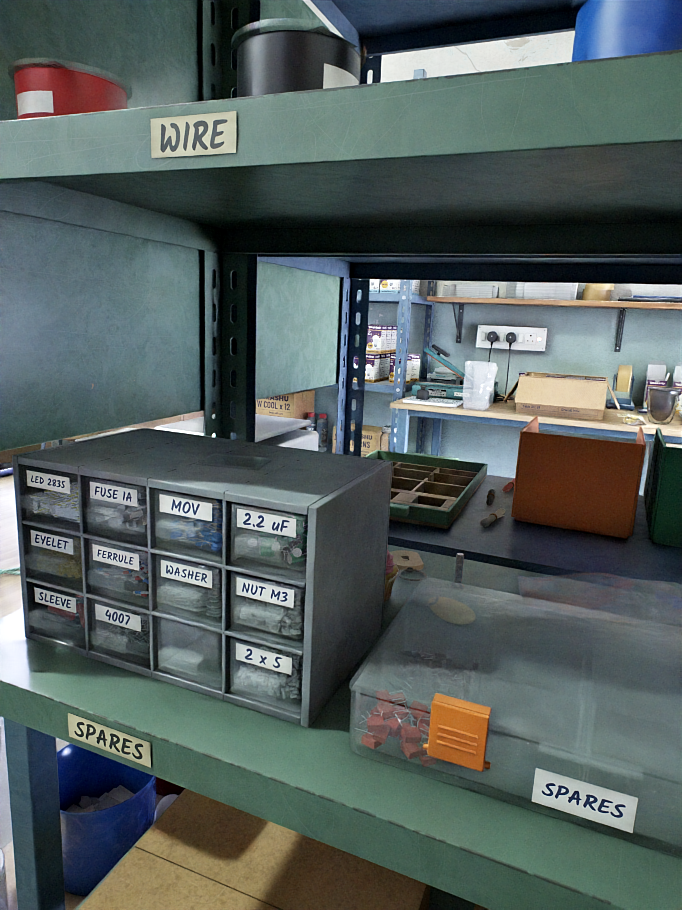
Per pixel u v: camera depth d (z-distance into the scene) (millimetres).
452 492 926
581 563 705
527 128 245
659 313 2438
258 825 668
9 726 632
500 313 2671
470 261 1008
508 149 249
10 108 485
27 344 525
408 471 1011
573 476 801
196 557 416
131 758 402
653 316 2448
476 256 663
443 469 1027
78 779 1105
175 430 1039
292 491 402
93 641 475
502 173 409
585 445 789
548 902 304
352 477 444
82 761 1106
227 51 704
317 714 414
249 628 420
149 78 617
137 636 468
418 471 1004
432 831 327
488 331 2662
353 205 550
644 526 848
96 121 323
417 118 261
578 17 285
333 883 604
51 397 555
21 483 469
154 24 615
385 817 334
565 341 2590
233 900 583
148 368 667
